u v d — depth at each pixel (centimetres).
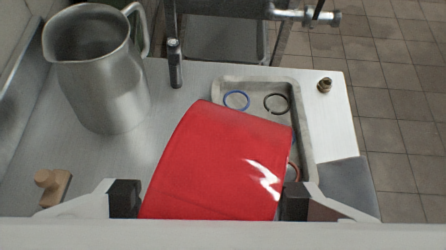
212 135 12.9
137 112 56.0
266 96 63.0
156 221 8.6
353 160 57.0
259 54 162.4
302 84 66.9
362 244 7.7
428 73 192.0
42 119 58.5
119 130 56.7
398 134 167.5
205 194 11.6
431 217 145.0
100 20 50.9
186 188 11.6
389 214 144.5
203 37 167.1
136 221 8.5
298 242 7.7
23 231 7.9
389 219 143.3
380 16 217.0
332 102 64.9
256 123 14.2
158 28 196.2
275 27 204.6
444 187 153.3
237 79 62.4
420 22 216.4
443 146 165.5
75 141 56.7
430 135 168.5
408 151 162.5
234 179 11.8
